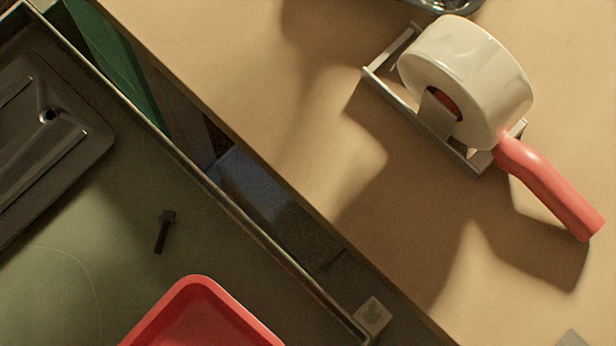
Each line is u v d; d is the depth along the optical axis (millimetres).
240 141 873
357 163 857
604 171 857
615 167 858
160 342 842
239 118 867
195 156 1468
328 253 1466
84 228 871
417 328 1498
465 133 809
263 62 882
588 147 863
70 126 874
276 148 860
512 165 822
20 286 857
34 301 853
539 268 834
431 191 851
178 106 1264
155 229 871
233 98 872
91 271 861
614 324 822
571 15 896
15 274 859
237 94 873
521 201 849
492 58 752
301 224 1478
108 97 903
